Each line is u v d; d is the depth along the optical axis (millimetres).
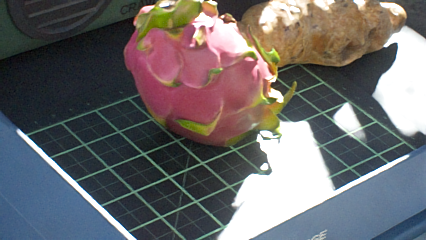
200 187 670
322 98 764
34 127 695
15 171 624
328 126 738
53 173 592
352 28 780
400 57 827
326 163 706
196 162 689
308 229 603
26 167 613
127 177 668
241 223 649
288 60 769
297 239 600
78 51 775
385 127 746
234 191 671
